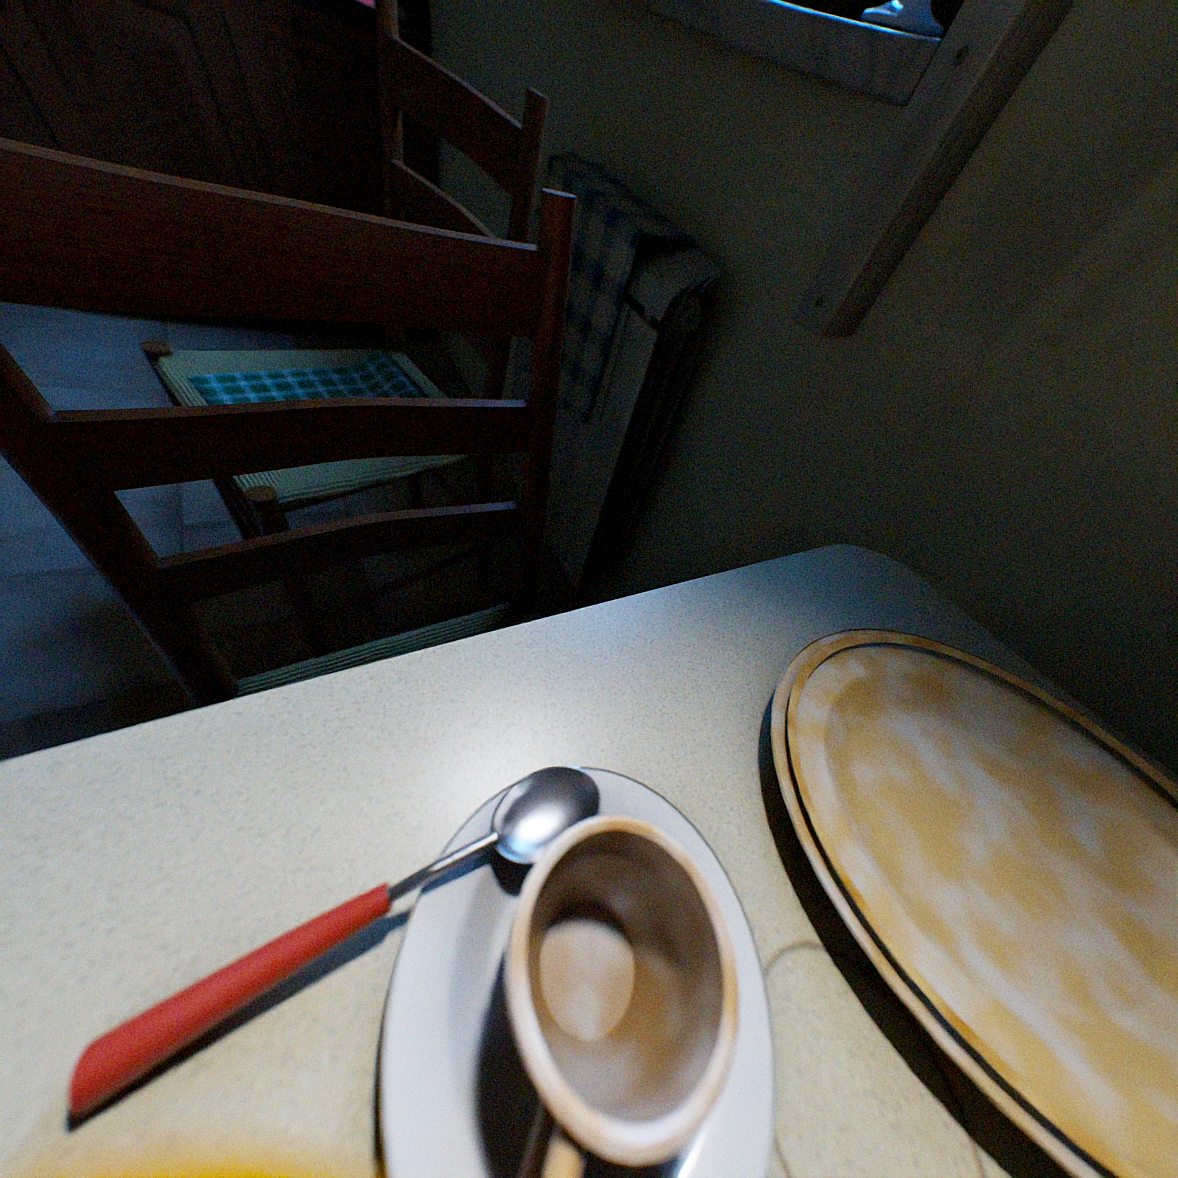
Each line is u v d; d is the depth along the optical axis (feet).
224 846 0.568
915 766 0.811
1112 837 0.805
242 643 3.320
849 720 0.833
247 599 3.537
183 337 5.370
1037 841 0.776
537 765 0.688
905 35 1.482
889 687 0.886
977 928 0.675
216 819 0.582
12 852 0.545
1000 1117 0.582
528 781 0.598
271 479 2.312
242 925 0.531
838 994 0.605
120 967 0.505
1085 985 0.668
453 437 1.465
